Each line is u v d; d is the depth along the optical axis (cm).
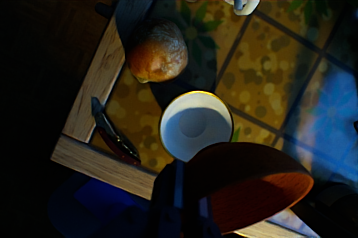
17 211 100.1
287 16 33.1
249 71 33.9
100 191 70.7
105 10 42.2
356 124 36.8
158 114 33.5
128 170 34.3
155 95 33.0
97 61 31.2
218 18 32.1
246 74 33.9
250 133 35.6
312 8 33.3
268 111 35.3
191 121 33.5
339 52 34.9
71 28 89.8
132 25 30.9
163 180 11.4
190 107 32.6
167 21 27.3
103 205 71.6
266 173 10.5
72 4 88.3
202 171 11.7
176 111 31.9
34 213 101.1
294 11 33.0
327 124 36.8
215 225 10.2
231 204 19.7
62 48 90.7
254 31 32.9
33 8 87.0
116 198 71.7
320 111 36.2
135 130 33.5
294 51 34.1
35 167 97.6
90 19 90.0
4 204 98.9
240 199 19.6
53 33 89.4
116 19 30.6
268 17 32.8
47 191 100.0
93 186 70.2
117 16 30.5
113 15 30.5
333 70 35.3
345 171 38.7
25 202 99.8
